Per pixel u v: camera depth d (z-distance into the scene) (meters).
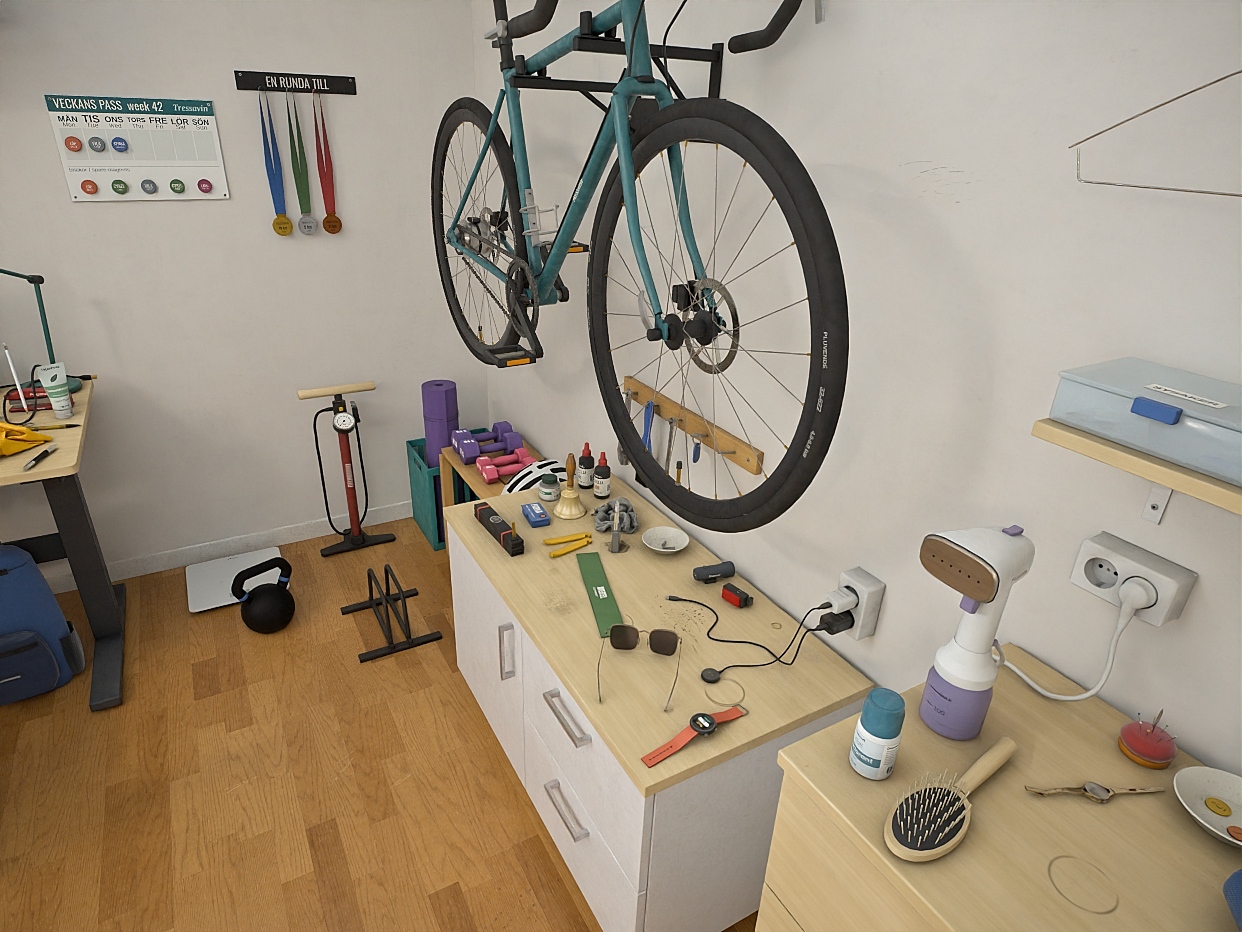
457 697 2.078
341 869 1.599
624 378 1.923
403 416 2.809
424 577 2.603
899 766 0.859
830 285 0.919
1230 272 0.784
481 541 1.722
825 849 0.848
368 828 1.692
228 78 2.140
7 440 1.702
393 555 2.723
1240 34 0.741
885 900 0.775
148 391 2.353
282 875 1.582
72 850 1.617
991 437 1.062
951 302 1.078
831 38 1.176
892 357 1.188
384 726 1.971
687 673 1.337
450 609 2.442
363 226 2.476
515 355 1.573
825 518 1.393
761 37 1.211
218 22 2.080
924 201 1.085
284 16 2.148
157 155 2.122
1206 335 0.813
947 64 1.015
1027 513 1.036
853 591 1.310
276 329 2.468
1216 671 0.866
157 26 2.019
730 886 1.371
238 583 2.190
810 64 1.222
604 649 1.389
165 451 2.446
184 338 2.345
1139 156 0.837
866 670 1.373
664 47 1.178
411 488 2.899
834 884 0.846
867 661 1.366
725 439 1.589
